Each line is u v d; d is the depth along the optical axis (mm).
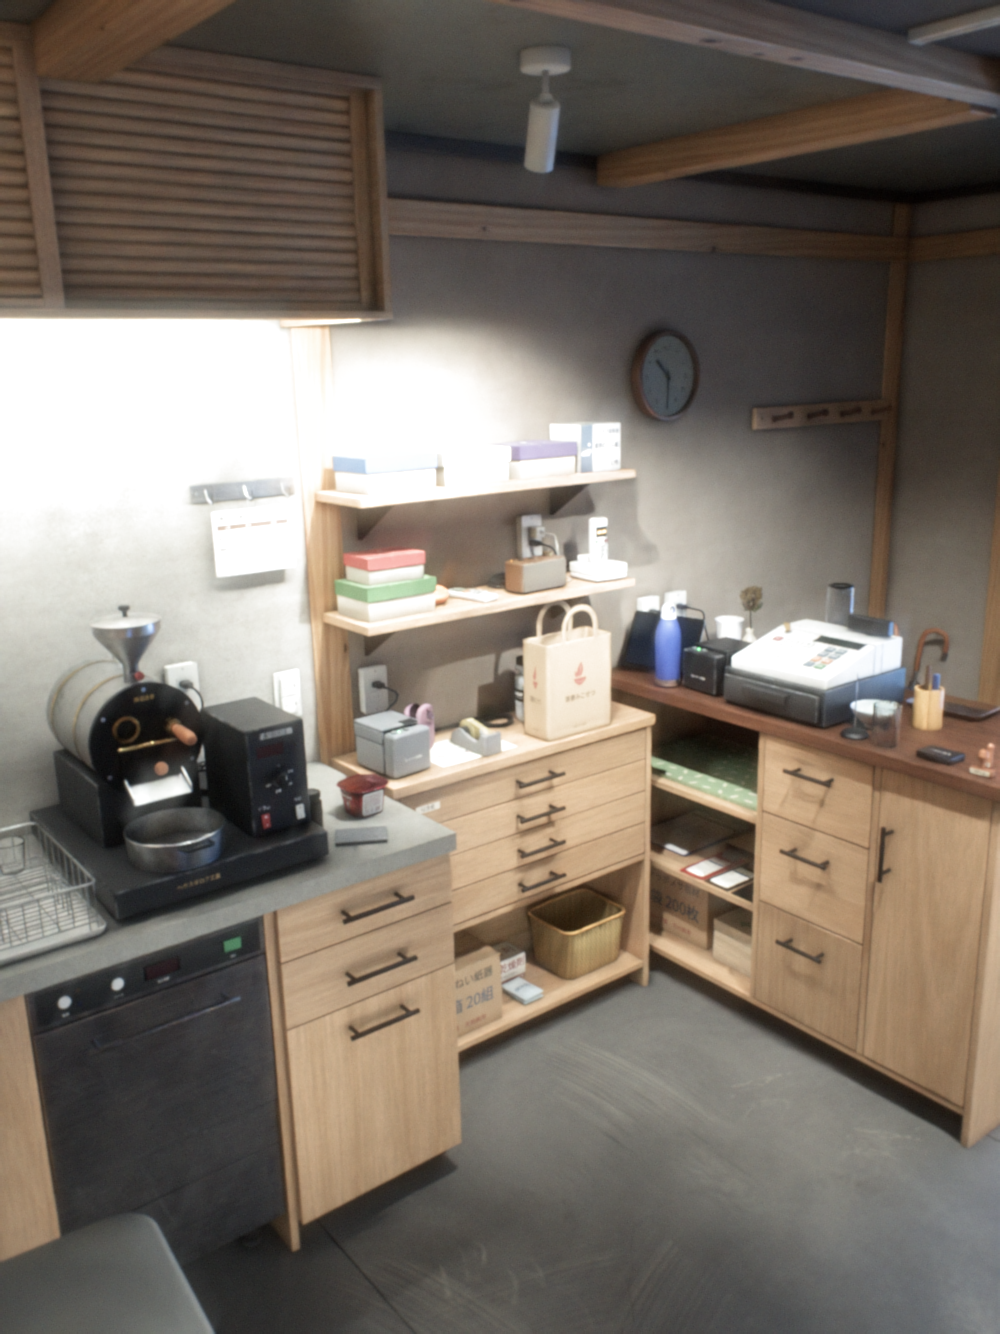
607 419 3287
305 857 2278
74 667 2385
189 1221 2276
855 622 3055
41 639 2421
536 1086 2973
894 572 4270
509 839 2973
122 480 2462
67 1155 2067
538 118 2038
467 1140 2773
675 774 3361
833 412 3889
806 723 2907
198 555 2601
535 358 3084
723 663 3139
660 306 3329
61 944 1985
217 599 2651
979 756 2506
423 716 2901
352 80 2127
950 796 2566
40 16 1737
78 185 1903
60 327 2324
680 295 3369
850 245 3777
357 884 2329
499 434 3059
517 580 2976
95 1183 2130
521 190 2951
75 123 1884
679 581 3605
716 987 3387
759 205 3500
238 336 2559
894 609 4298
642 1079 2991
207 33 1854
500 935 3406
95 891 2133
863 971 2854
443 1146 2625
